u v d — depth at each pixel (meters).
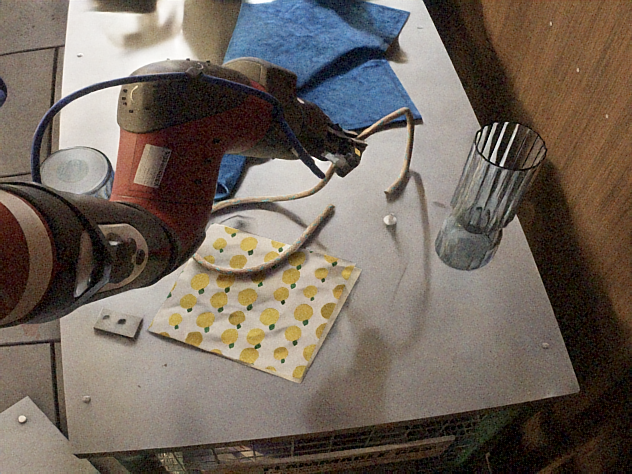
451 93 1.175
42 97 2.339
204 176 0.654
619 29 0.866
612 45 0.893
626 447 0.982
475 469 1.699
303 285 0.973
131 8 1.264
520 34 1.157
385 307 0.964
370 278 0.987
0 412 1.760
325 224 1.029
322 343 0.933
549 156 1.139
